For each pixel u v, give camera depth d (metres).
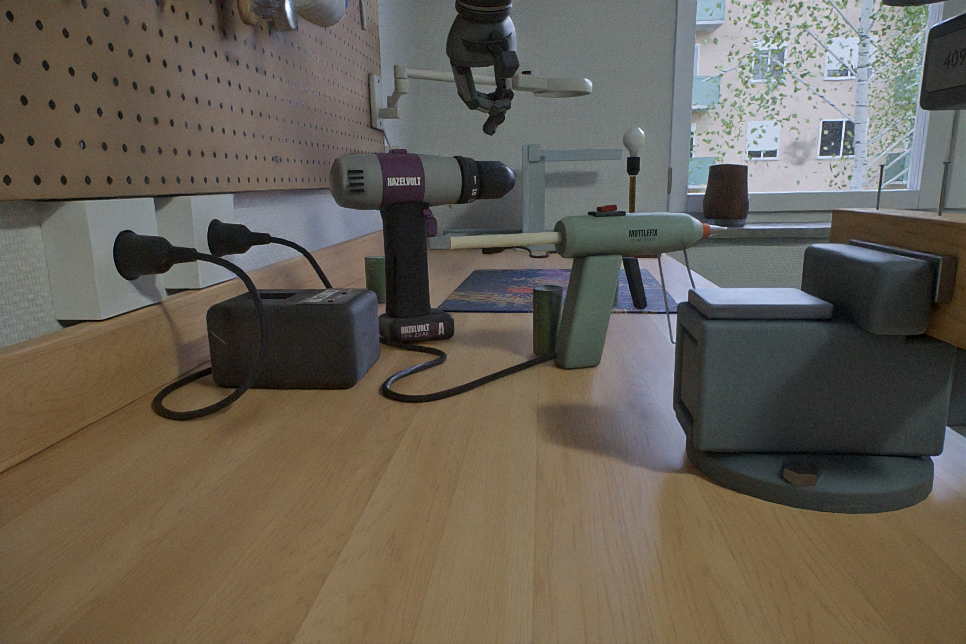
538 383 0.567
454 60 0.729
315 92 0.987
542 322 0.642
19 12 0.434
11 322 0.459
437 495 0.368
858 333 0.352
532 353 0.664
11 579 0.299
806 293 0.391
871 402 0.360
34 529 0.341
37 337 0.452
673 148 2.090
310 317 0.541
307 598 0.280
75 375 0.469
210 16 0.678
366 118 1.270
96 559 0.313
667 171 1.957
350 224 1.256
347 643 0.252
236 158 0.734
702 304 0.379
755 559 0.303
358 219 1.310
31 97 0.443
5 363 0.409
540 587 0.284
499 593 0.281
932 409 0.358
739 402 0.365
